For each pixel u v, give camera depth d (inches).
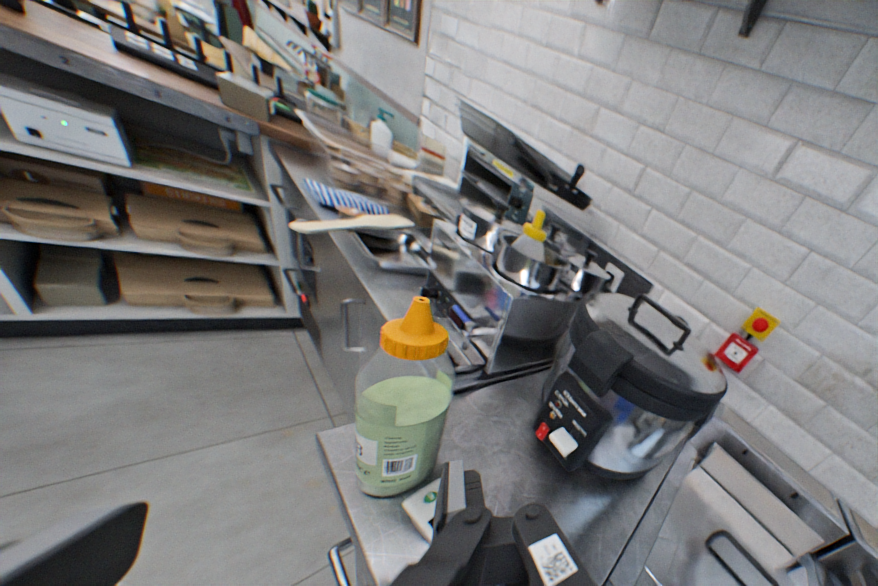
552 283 18.69
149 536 23.99
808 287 23.71
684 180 28.15
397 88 58.47
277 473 31.40
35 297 29.82
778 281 25.04
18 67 28.44
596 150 33.39
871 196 20.60
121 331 34.05
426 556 2.41
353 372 29.58
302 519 29.52
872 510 23.74
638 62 28.79
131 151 29.23
